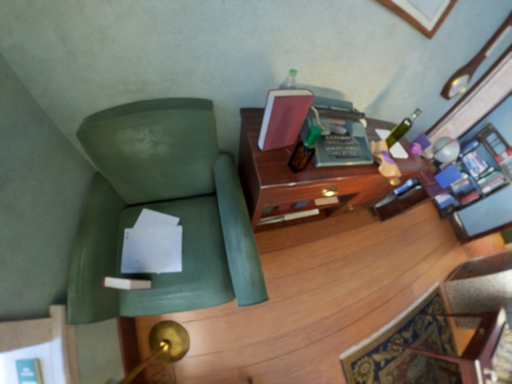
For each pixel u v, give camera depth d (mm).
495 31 327
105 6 227
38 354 214
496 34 330
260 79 611
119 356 546
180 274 630
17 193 274
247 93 658
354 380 794
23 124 281
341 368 844
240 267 559
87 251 464
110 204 645
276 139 570
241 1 340
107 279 421
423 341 963
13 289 205
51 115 394
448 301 1191
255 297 514
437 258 1436
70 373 259
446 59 550
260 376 772
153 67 445
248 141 615
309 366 838
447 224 1746
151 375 645
